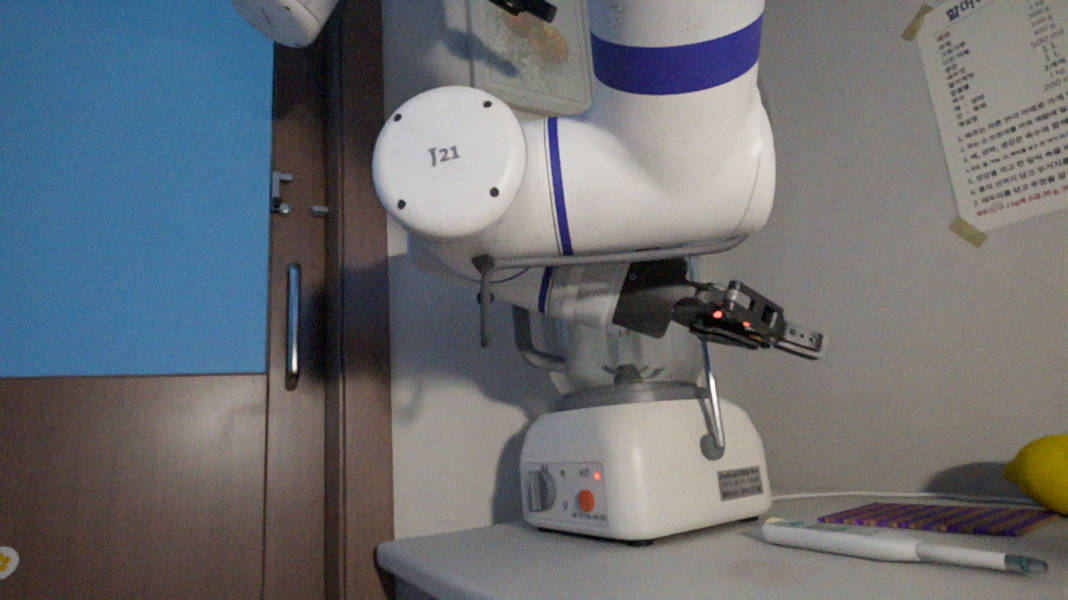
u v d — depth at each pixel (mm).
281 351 857
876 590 364
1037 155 647
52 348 745
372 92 892
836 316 851
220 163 897
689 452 590
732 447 625
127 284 801
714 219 378
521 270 466
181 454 769
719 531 601
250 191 907
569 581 449
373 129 878
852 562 436
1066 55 628
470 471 832
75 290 771
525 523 769
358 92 881
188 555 746
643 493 553
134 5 894
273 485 810
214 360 828
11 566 666
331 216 880
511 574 488
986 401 681
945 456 717
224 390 810
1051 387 629
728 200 368
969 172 705
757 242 981
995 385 674
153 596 720
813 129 897
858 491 811
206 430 789
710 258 1073
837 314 849
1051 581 353
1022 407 651
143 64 879
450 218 343
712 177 361
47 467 702
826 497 778
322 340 888
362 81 889
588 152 371
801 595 367
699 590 396
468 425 847
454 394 849
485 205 342
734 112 338
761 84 388
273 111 952
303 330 879
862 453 808
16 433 697
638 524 546
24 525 680
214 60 931
